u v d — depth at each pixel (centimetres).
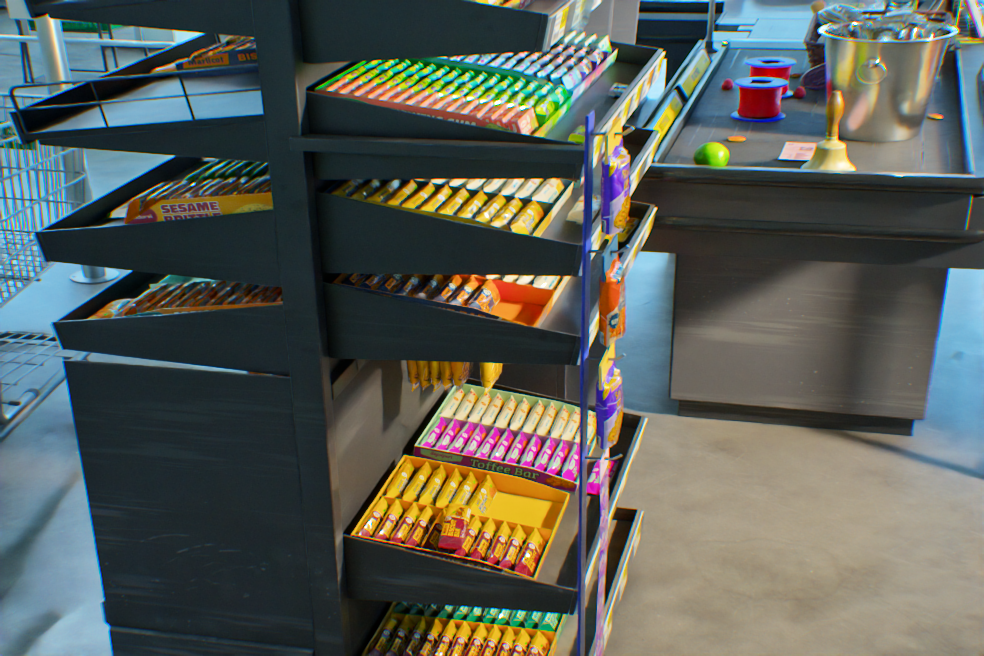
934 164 249.3
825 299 306.1
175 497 212.9
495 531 219.2
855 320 307.0
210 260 192.7
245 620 221.7
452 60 200.7
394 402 232.6
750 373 318.7
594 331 194.3
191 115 182.7
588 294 180.0
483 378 223.2
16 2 524.2
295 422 198.6
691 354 319.6
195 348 200.3
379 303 190.1
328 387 196.6
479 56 206.0
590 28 260.3
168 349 201.4
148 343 201.7
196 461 208.7
